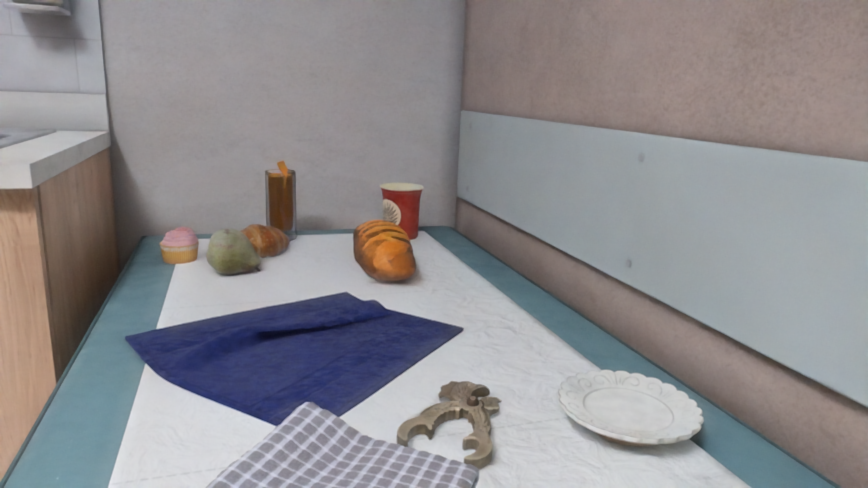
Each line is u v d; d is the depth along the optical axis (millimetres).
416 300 897
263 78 1266
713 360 684
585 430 568
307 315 785
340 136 1344
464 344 749
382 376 650
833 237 528
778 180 579
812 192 545
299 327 742
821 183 537
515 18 1125
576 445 543
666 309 756
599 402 587
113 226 1217
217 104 1251
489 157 1234
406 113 1377
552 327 815
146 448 514
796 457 545
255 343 715
